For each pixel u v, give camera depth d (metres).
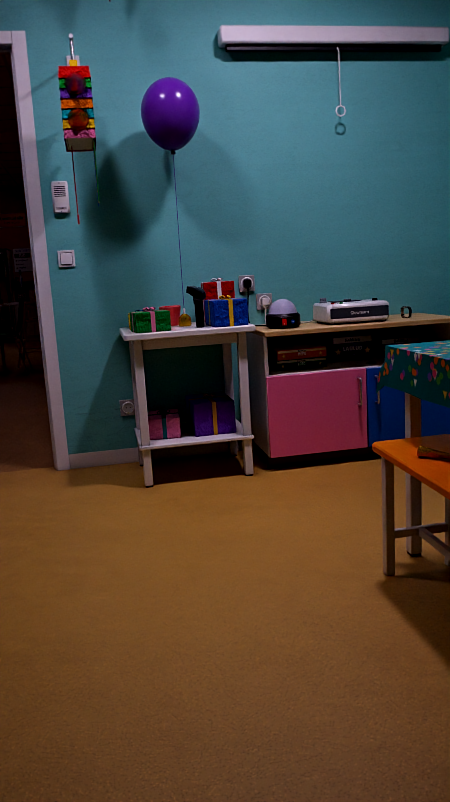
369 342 3.596
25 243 12.137
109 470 3.530
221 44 3.321
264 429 3.374
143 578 2.239
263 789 1.290
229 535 2.560
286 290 3.651
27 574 2.322
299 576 2.183
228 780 1.319
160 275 3.516
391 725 1.448
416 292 3.788
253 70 3.426
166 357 3.594
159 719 1.516
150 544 2.520
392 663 1.674
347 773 1.317
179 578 2.223
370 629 1.838
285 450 3.315
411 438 2.143
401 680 1.603
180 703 1.569
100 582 2.228
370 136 3.592
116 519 2.804
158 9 3.296
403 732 1.423
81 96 2.824
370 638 1.794
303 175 3.563
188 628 1.904
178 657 1.761
